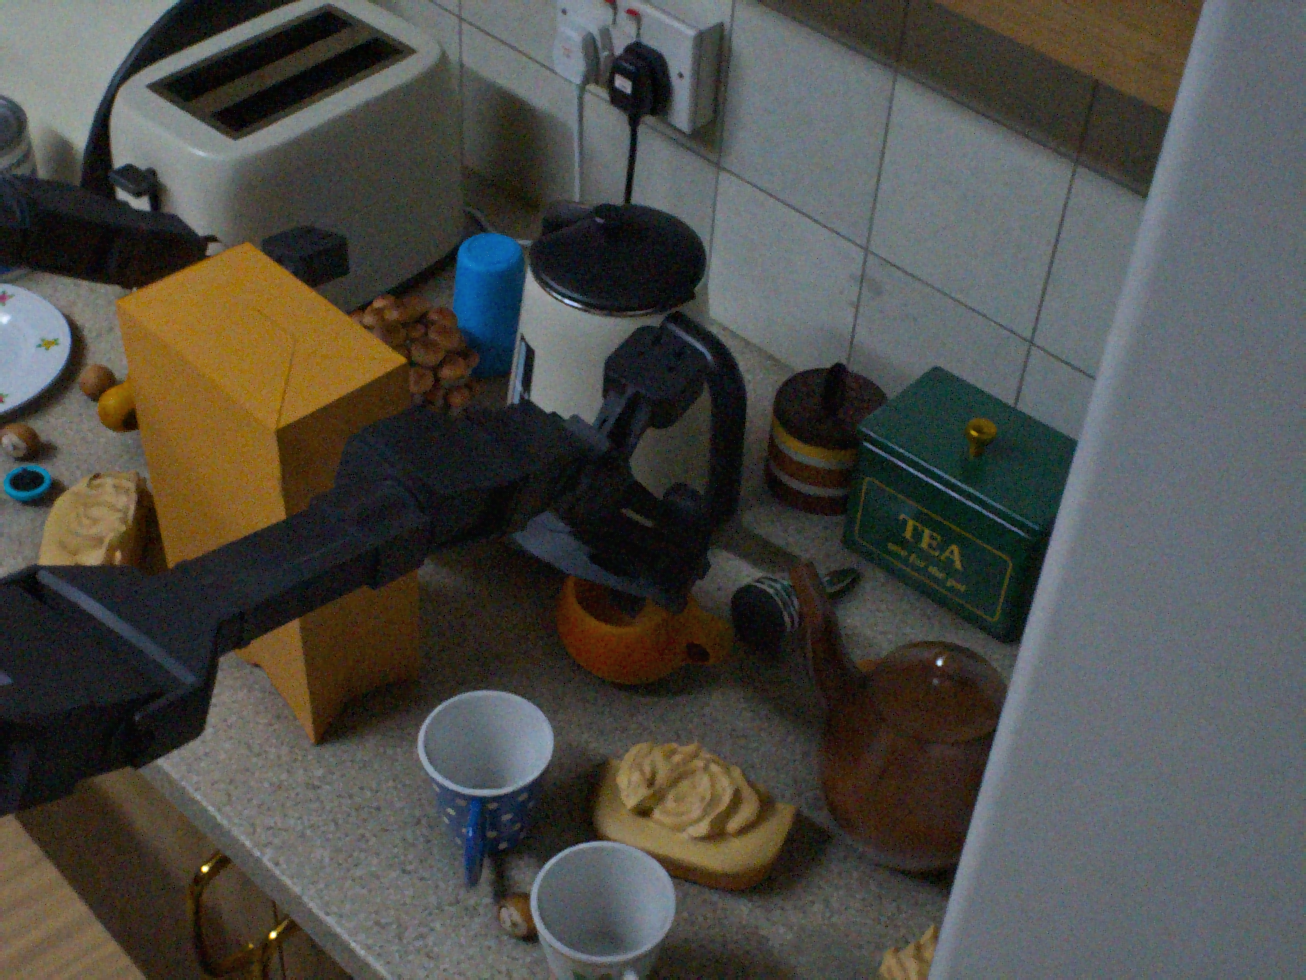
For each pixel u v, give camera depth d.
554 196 1.661
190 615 0.777
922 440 1.303
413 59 1.485
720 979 1.125
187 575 0.809
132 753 0.735
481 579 1.351
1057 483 1.278
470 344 1.495
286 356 1.076
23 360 1.485
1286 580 0.455
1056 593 0.514
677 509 1.327
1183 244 0.429
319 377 1.065
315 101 1.434
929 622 1.342
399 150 1.486
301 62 1.472
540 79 1.596
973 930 0.619
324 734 1.243
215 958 1.479
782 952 1.141
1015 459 1.293
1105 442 0.475
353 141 1.444
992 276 1.343
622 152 1.566
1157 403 0.457
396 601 1.213
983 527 1.280
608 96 1.544
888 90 1.328
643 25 1.425
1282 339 0.423
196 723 0.754
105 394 1.385
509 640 1.311
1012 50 1.236
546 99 1.603
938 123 1.310
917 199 1.358
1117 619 0.502
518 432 0.948
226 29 1.599
